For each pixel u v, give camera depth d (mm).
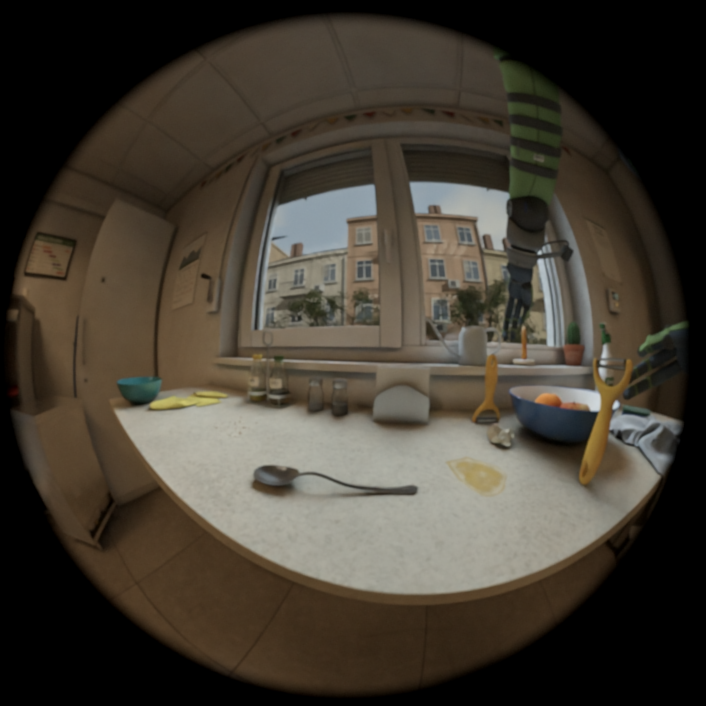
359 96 373
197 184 829
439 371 436
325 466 220
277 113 448
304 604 302
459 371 422
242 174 662
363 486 170
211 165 706
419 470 204
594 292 270
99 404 428
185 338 746
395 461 231
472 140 416
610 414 61
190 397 447
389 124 454
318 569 75
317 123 528
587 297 292
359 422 386
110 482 353
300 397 565
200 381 711
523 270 219
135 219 491
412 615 229
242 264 737
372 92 339
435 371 438
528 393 309
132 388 270
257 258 701
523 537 62
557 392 261
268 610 236
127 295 605
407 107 400
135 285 648
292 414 421
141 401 299
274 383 471
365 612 274
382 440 299
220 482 153
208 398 467
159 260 782
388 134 521
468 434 289
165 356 830
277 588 361
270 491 159
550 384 357
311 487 175
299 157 650
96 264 339
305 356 666
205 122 327
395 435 317
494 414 370
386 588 58
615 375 234
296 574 71
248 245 743
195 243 738
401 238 565
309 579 68
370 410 470
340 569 76
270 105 375
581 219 239
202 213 749
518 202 147
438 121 374
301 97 359
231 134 506
